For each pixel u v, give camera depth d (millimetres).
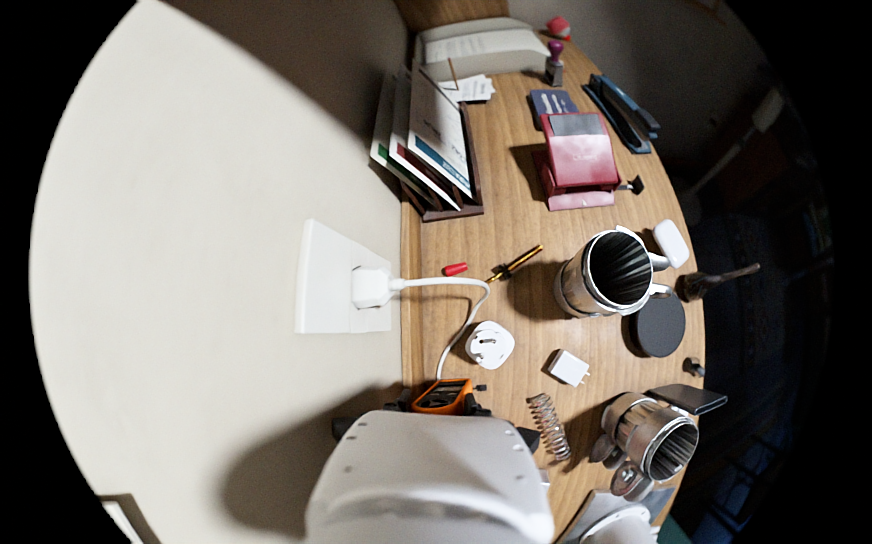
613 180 234
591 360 242
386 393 222
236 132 82
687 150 687
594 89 293
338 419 137
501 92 366
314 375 134
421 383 286
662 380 198
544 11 332
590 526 154
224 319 81
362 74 213
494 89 372
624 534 101
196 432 50
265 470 76
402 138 227
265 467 77
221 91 65
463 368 289
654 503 125
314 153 148
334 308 152
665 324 195
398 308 277
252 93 85
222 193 81
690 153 696
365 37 211
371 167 237
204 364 66
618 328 239
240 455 66
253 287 100
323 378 141
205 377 64
